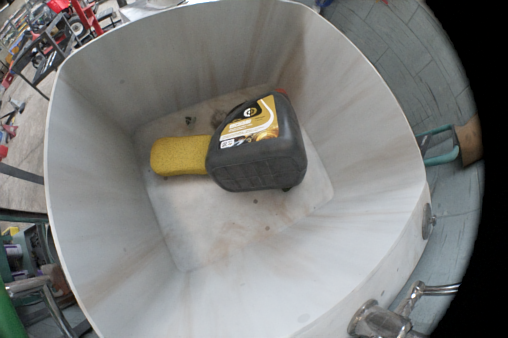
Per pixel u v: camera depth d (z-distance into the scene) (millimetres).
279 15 261
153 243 336
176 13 210
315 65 318
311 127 440
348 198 346
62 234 123
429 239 100
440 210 105
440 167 175
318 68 315
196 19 236
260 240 404
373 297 94
